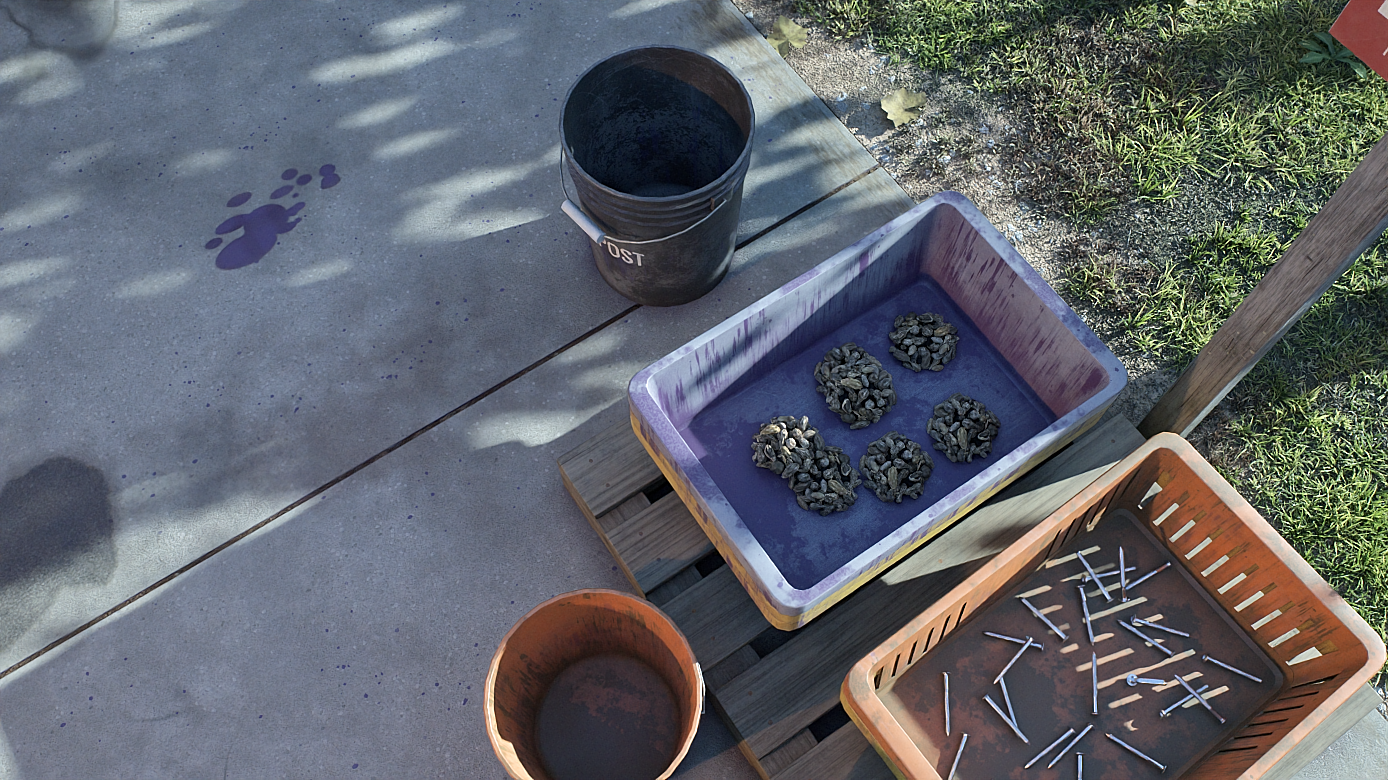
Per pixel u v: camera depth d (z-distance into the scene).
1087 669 1.637
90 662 1.804
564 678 1.784
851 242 2.133
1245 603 1.723
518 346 2.042
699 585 1.738
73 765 1.738
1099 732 1.600
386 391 2.005
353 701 1.777
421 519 1.904
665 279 1.978
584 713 1.762
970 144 2.224
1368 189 1.262
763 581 1.469
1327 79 2.270
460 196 2.180
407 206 2.171
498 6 2.383
